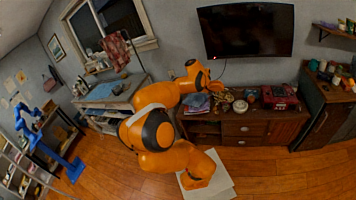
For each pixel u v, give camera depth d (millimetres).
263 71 1041
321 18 476
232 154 1311
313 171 737
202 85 644
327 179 562
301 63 828
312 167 774
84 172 1556
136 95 391
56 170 1649
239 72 1135
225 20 768
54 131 1838
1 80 790
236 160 1241
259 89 1099
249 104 1009
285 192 761
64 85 2260
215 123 1282
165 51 1206
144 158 365
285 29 639
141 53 1290
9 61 919
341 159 570
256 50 839
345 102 429
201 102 1094
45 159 1611
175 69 1323
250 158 1199
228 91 1173
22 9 481
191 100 1143
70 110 2406
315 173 707
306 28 614
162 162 372
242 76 1153
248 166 1141
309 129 746
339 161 577
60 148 1813
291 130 878
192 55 1162
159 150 310
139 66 1419
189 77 642
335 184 448
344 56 509
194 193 709
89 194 1244
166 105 425
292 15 547
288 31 638
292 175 849
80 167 1631
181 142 605
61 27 1217
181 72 1329
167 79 1444
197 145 1540
